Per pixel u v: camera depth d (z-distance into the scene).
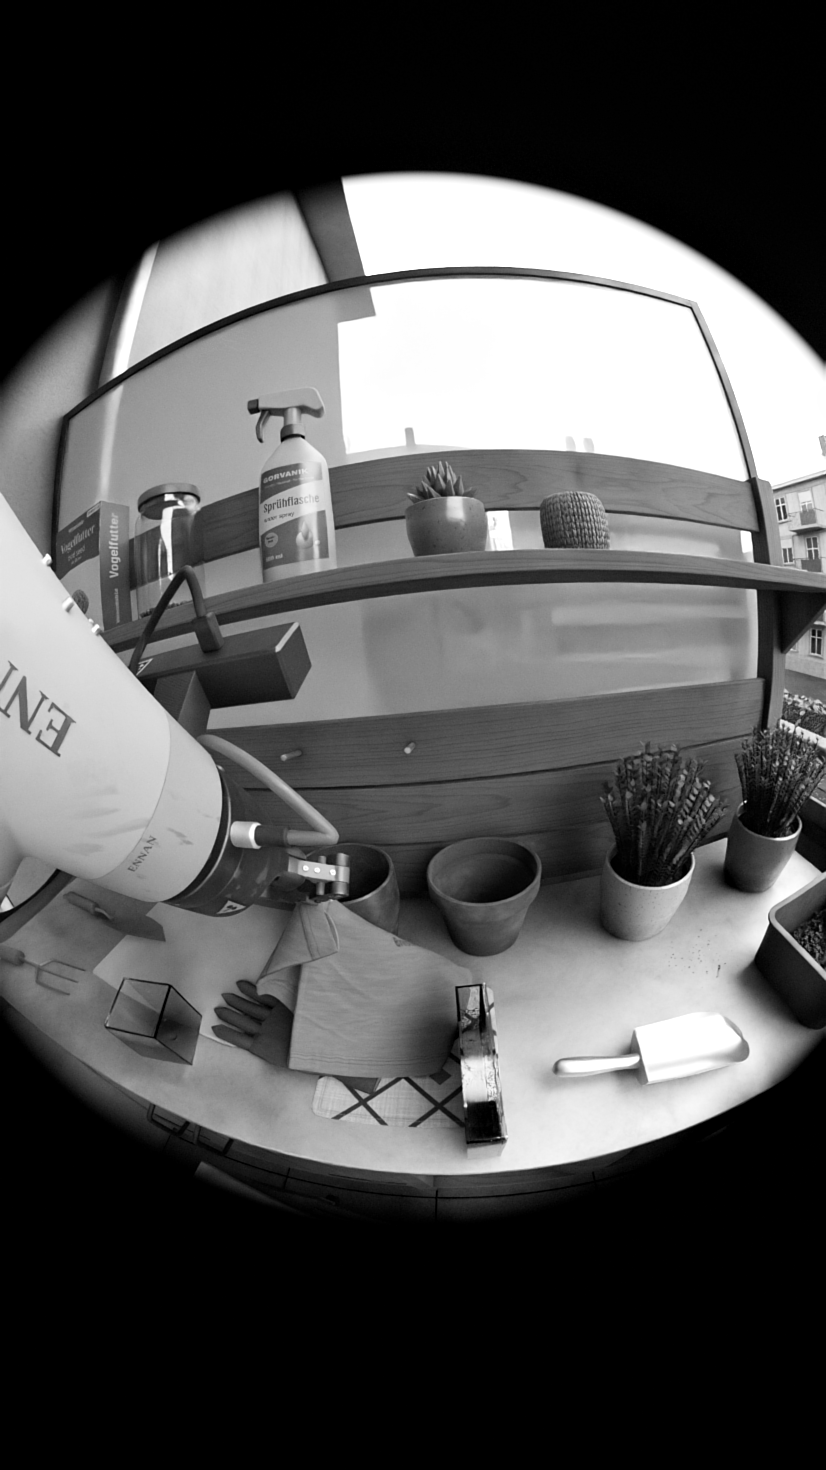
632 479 0.402
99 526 0.353
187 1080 0.195
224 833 0.132
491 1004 0.326
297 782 0.530
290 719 0.579
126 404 0.447
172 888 0.105
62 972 0.277
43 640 0.056
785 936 0.200
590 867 0.538
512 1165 0.128
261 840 0.133
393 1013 0.283
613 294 0.346
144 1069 0.189
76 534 0.360
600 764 0.501
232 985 0.349
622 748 0.490
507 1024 0.294
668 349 0.370
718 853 0.469
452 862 0.484
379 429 0.468
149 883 0.096
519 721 0.490
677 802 0.310
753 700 0.457
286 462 0.333
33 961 0.270
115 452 0.476
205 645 0.161
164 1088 0.175
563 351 0.404
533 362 0.417
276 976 0.275
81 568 0.371
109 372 0.482
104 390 0.428
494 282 0.368
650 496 0.405
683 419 0.412
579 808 0.514
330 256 2.121
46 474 0.452
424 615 0.532
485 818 0.525
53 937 0.336
